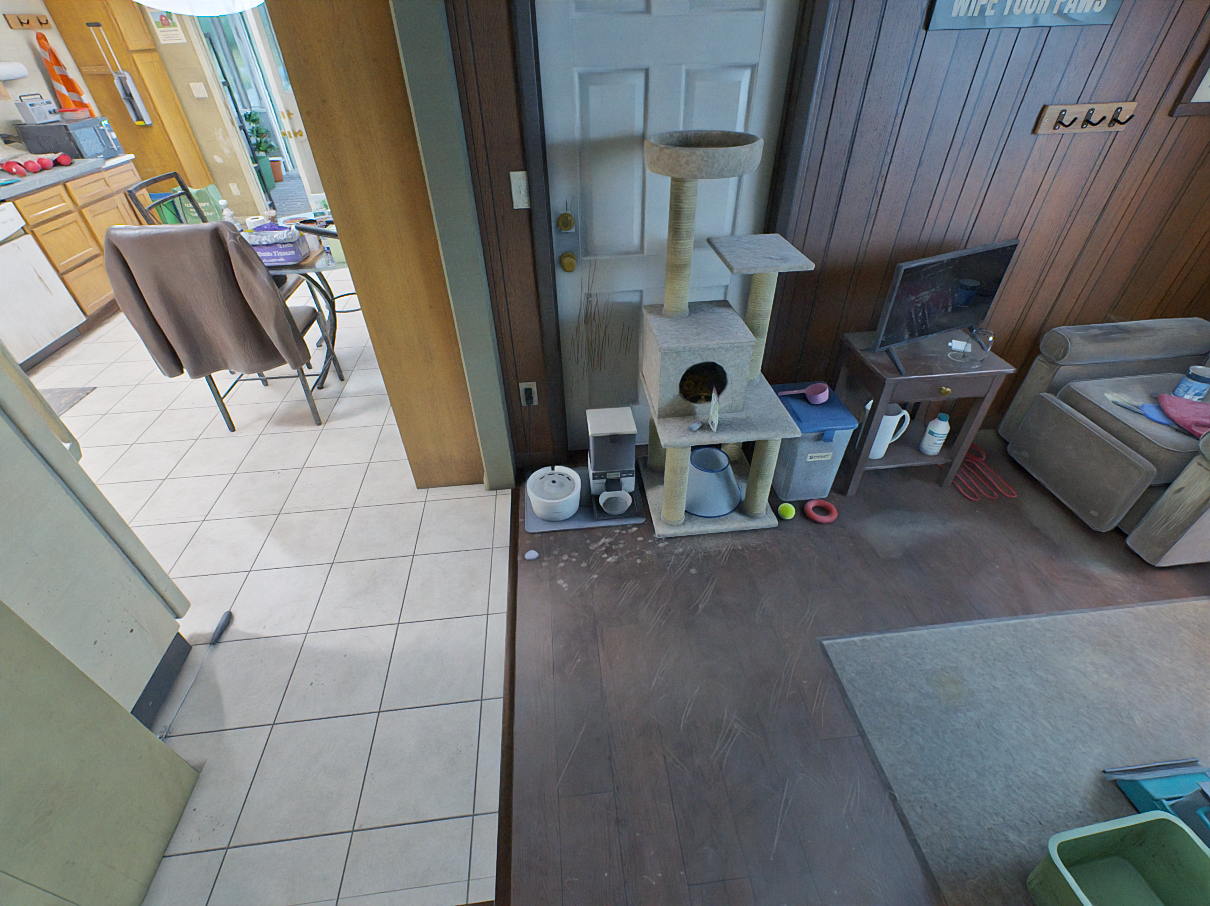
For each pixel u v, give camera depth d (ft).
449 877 4.335
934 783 4.783
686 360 6.080
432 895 4.249
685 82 5.762
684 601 6.343
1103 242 7.088
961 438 7.310
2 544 4.037
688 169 5.010
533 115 5.519
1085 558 6.738
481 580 6.639
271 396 10.070
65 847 3.671
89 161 12.501
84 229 12.164
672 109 5.863
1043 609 6.175
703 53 5.588
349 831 4.601
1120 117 6.114
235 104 18.245
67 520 4.567
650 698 5.442
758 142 5.104
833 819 4.598
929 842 4.445
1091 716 5.215
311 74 4.896
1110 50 5.752
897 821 4.580
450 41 5.117
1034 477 7.925
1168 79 5.986
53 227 11.412
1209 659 5.652
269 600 6.469
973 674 5.562
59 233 11.566
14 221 10.536
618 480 7.651
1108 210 6.829
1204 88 6.057
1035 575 6.548
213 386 8.744
